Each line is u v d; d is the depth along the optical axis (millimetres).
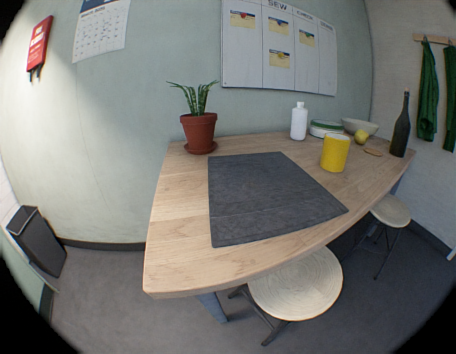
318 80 779
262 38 600
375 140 679
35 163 351
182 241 181
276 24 591
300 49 678
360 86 962
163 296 112
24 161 292
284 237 189
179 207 251
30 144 311
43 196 407
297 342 260
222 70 601
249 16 542
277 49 642
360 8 712
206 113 551
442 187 396
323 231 189
